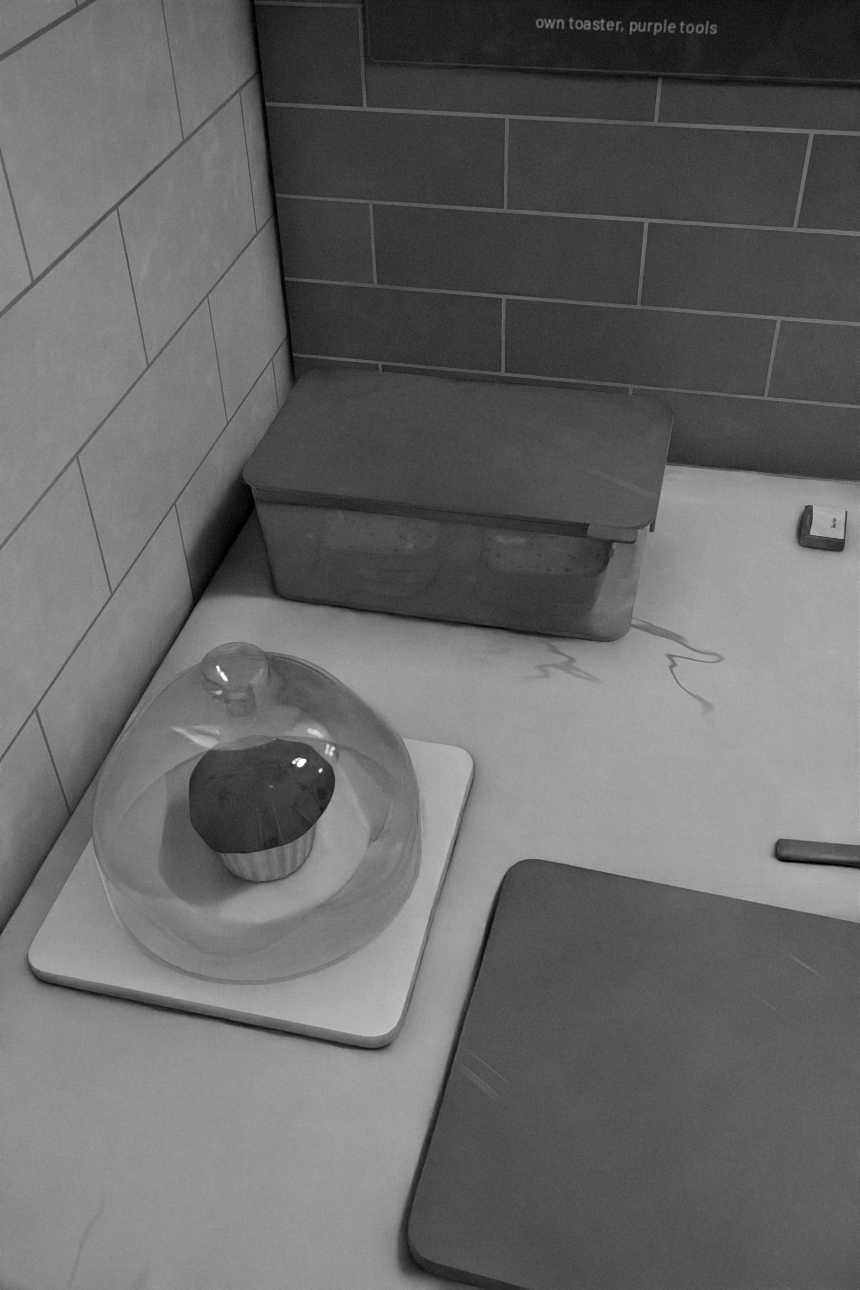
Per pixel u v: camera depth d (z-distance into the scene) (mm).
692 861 687
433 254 919
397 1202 549
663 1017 599
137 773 732
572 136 840
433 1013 620
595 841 699
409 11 811
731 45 780
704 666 806
